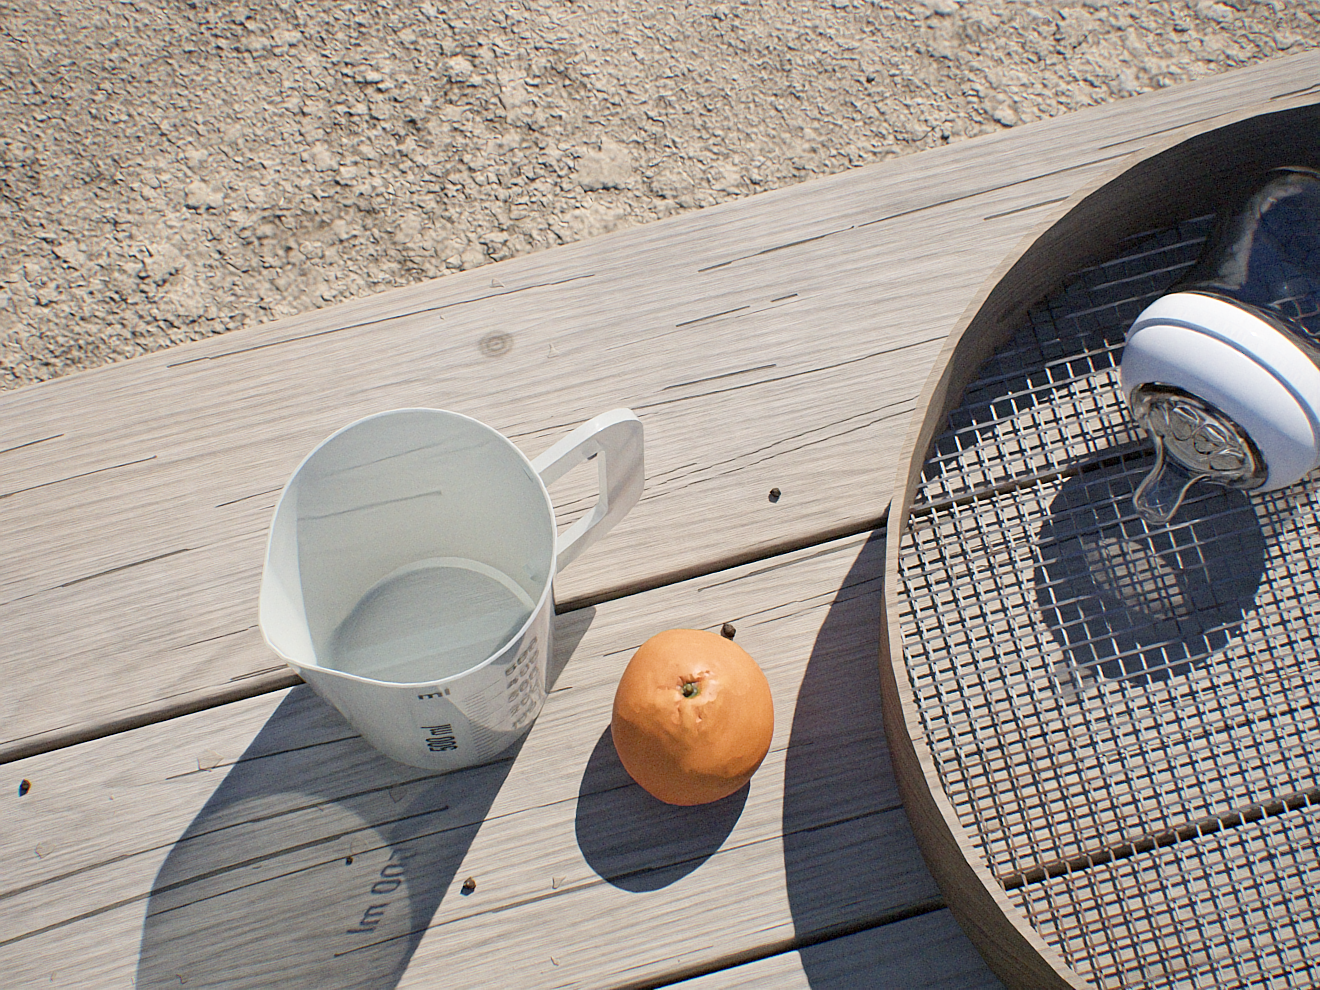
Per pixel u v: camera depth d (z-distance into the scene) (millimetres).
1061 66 2210
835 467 1230
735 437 1235
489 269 1262
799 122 2200
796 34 2223
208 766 1195
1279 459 1155
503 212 2182
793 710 1197
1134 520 1219
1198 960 1160
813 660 1203
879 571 1215
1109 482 1225
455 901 1175
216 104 2216
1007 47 2216
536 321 1254
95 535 1228
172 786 1193
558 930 1170
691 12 2231
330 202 2188
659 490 1228
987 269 1257
